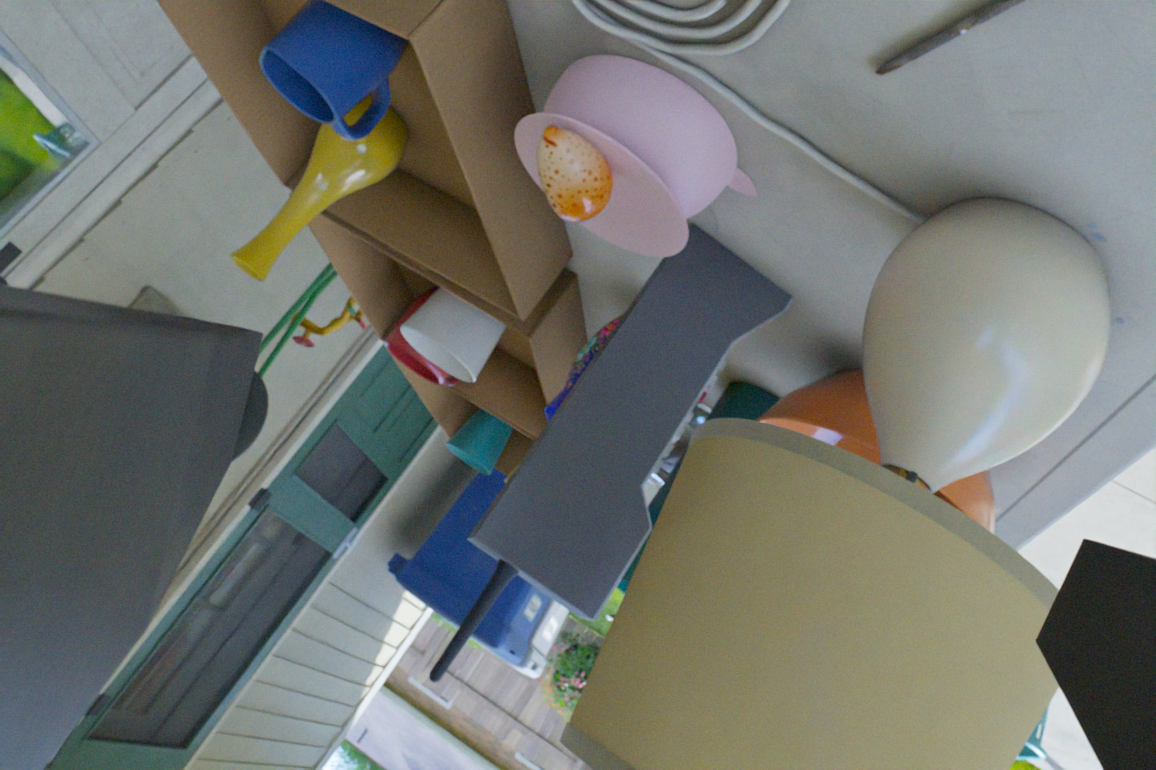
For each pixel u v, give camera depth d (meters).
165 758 3.523
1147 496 2.217
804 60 0.491
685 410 0.651
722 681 0.351
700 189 0.582
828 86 0.497
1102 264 0.479
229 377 0.058
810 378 0.796
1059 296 0.448
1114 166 0.432
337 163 0.784
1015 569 0.362
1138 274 0.479
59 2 1.848
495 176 0.681
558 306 0.893
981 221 0.473
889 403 0.463
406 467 4.227
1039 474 0.708
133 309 0.052
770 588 0.361
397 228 0.884
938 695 0.348
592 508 0.615
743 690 0.347
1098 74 0.397
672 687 0.358
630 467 0.629
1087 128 0.423
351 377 3.445
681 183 0.573
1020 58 0.413
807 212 0.601
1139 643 0.071
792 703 0.342
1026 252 0.455
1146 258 0.467
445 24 0.554
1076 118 0.422
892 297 0.476
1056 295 0.447
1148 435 0.588
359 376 3.498
